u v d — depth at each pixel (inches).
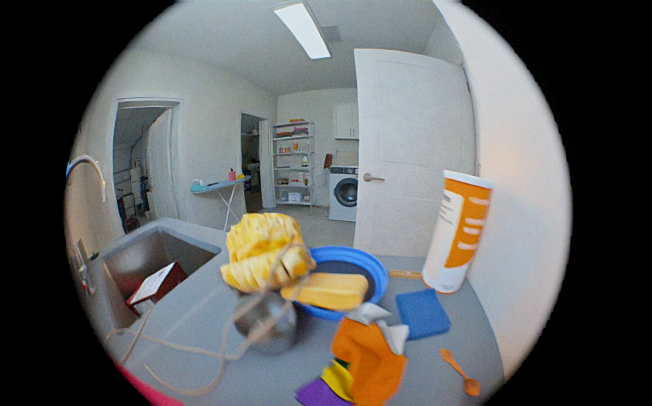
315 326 7.88
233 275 6.82
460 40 3.85
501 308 4.02
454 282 8.13
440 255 8.90
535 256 2.28
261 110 111.67
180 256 21.00
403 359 4.06
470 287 8.32
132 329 3.16
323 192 148.40
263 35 39.18
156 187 65.25
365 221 46.68
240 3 13.72
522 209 3.96
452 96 26.46
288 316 7.95
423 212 40.54
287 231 11.30
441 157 34.25
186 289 9.10
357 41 46.63
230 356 4.82
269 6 19.96
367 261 12.82
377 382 3.33
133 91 17.15
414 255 45.04
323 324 8.01
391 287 10.54
